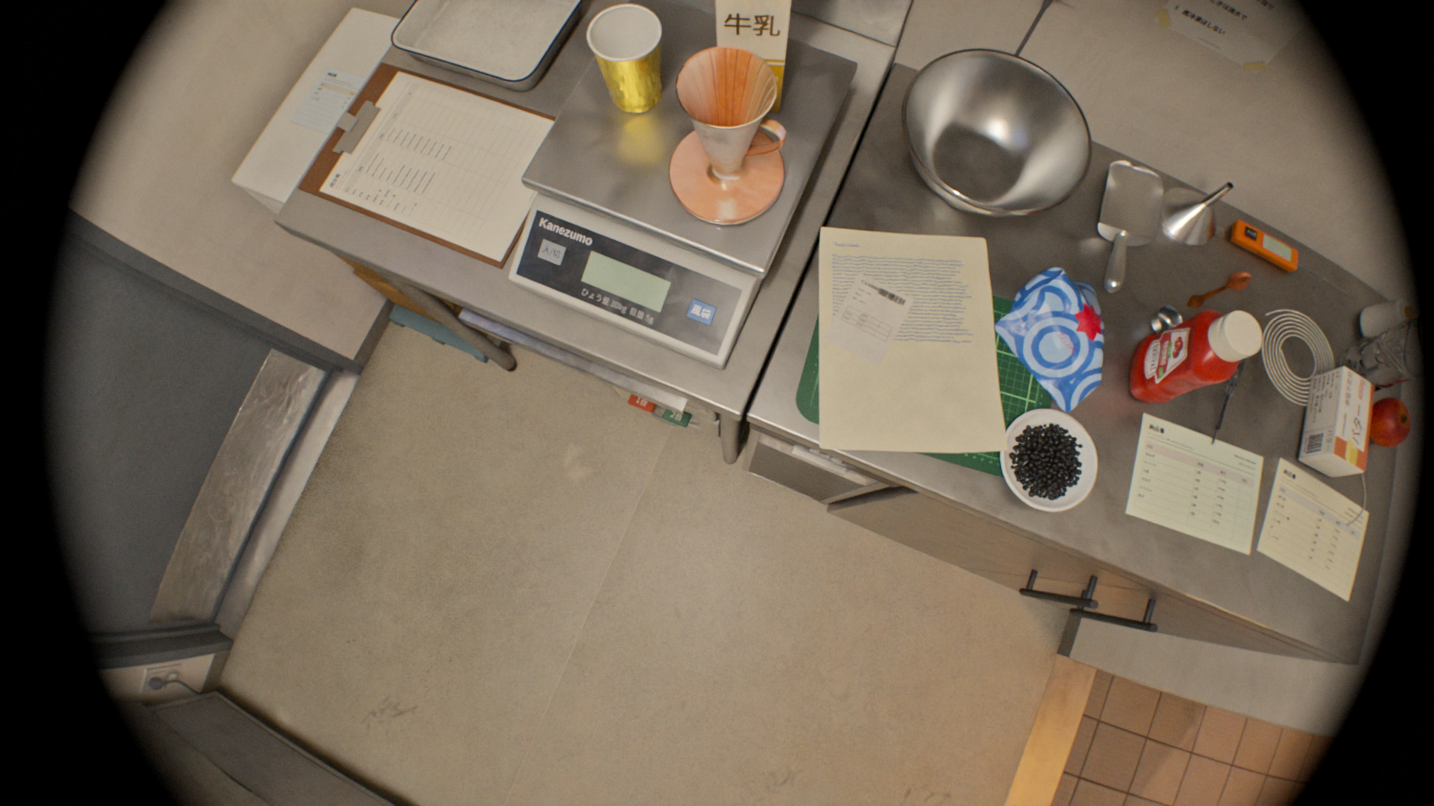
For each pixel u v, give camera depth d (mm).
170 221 908
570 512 1511
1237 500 683
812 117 680
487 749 1382
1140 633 1171
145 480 1104
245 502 1422
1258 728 1385
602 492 1523
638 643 1443
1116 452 696
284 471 1527
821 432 697
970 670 1431
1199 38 624
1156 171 784
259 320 1189
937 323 727
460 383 1584
